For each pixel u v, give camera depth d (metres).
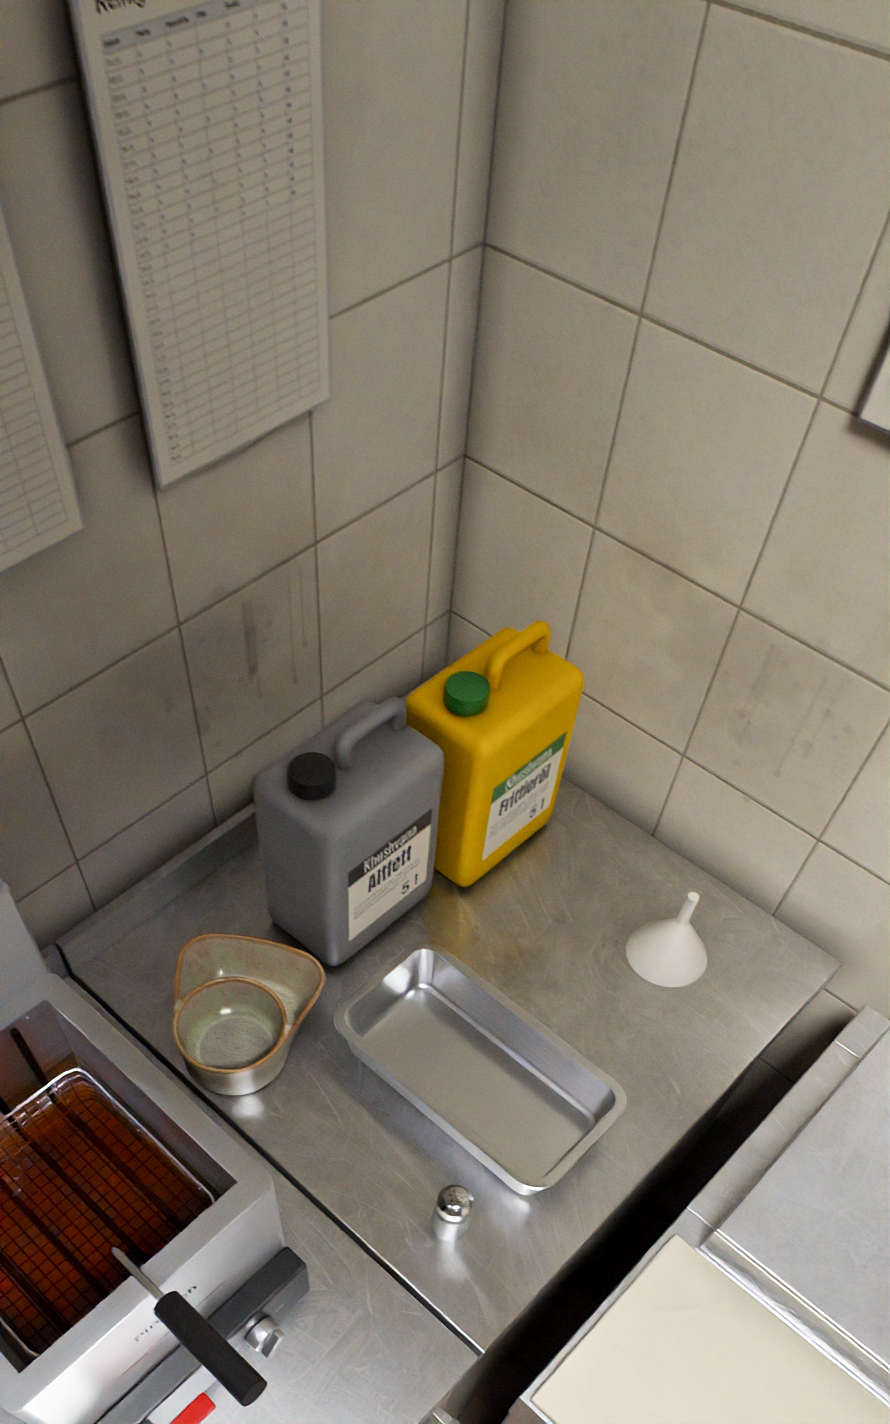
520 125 0.875
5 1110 0.919
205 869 1.243
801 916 1.237
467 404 1.096
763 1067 1.480
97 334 0.752
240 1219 0.785
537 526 1.138
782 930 1.232
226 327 0.802
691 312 0.875
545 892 1.254
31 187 0.658
